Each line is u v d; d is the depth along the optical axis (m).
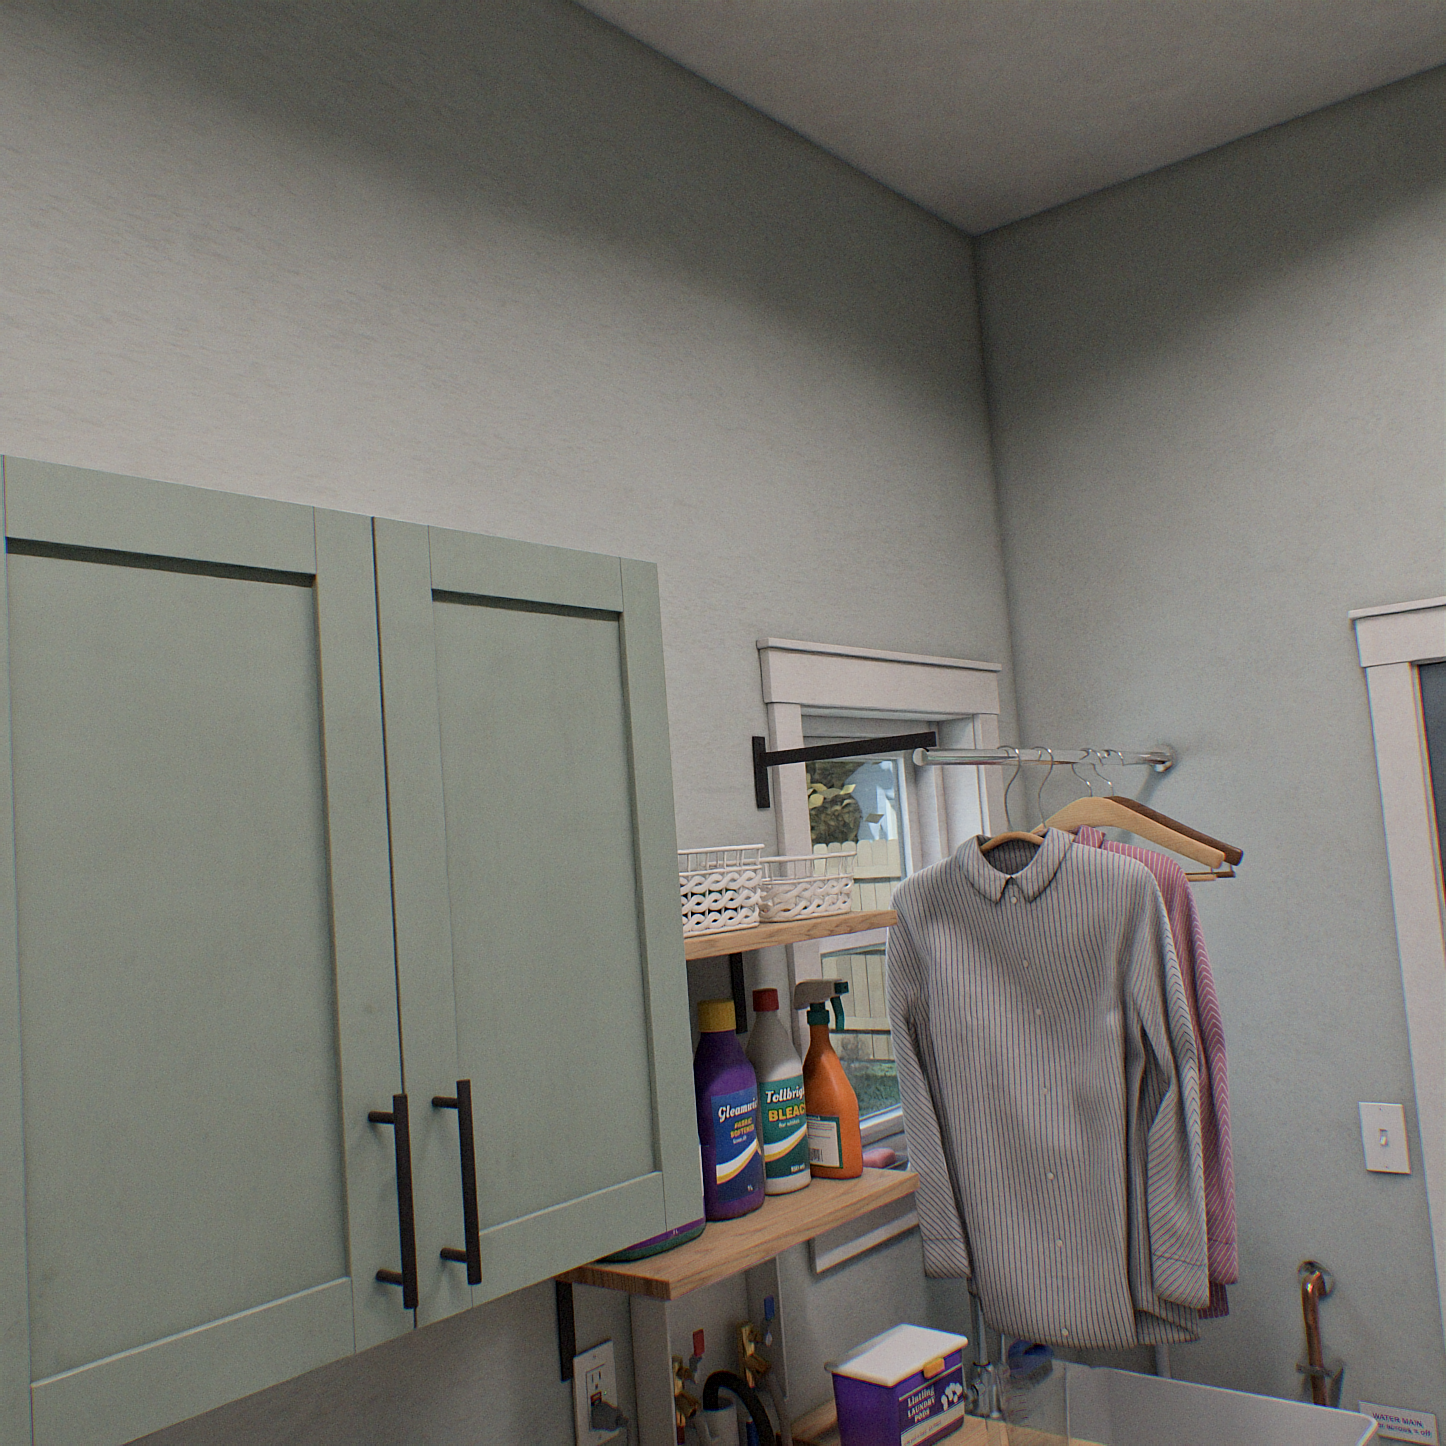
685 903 1.685
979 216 2.855
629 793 1.476
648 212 2.117
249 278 1.556
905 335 2.684
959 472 2.789
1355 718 2.459
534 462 1.869
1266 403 2.567
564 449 1.916
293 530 1.180
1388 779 2.410
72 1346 0.973
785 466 2.322
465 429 1.780
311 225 1.630
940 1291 2.400
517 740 1.361
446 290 1.782
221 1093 1.081
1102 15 2.174
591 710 1.445
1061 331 2.823
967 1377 2.435
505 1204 1.284
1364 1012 2.439
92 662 1.040
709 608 2.123
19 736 0.993
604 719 1.459
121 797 1.046
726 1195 1.773
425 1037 1.226
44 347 1.365
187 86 1.523
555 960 1.367
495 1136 1.284
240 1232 1.080
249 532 1.147
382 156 1.725
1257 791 2.561
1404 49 2.339
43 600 1.017
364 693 1.217
